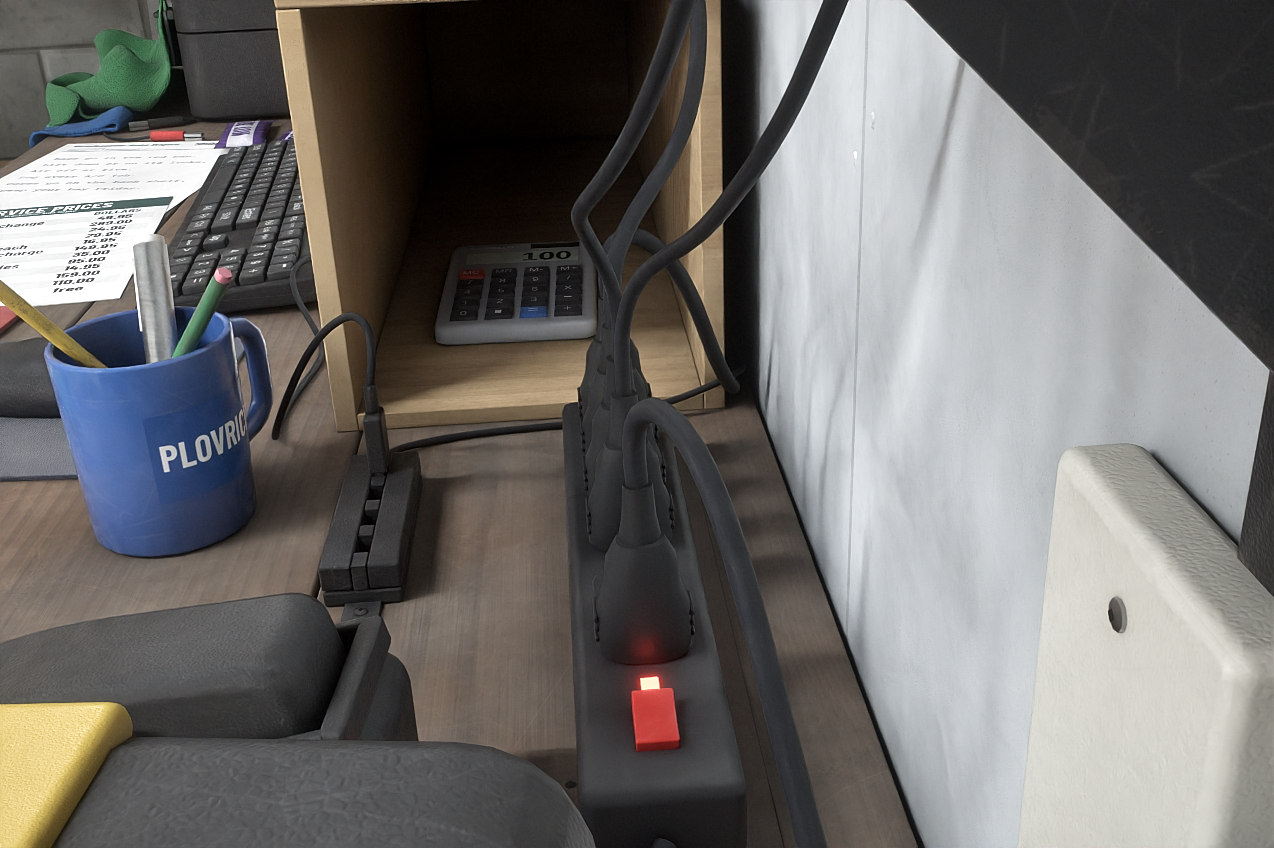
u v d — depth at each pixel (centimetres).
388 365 79.3
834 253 51.9
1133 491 22.5
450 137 131.4
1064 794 24.9
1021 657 32.5
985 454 34.3
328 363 71.5
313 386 79.3
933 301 38.3
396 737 40.5
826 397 55.4
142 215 114.6
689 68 61.8
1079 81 15.9
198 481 60.5
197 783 17.1
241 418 62.4
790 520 62.6
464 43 127.8
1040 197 29.2
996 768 35.1
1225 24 15.7
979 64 15.7
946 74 35.6
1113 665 22.2
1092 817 23.6
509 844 16.5
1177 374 23.2
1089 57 15.8
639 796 40.6
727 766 41.4
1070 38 15.7
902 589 44.3
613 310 54.2
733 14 76.1
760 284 72.2
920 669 42.5
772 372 69.9
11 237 109.9
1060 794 25.1
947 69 35.5
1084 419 27.5
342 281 71.1
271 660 37.3
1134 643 21.3
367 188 82.5
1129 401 25.2
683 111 61.1
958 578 37.5
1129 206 16.6
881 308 44.7
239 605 40.1
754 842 43.4
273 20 144.5
